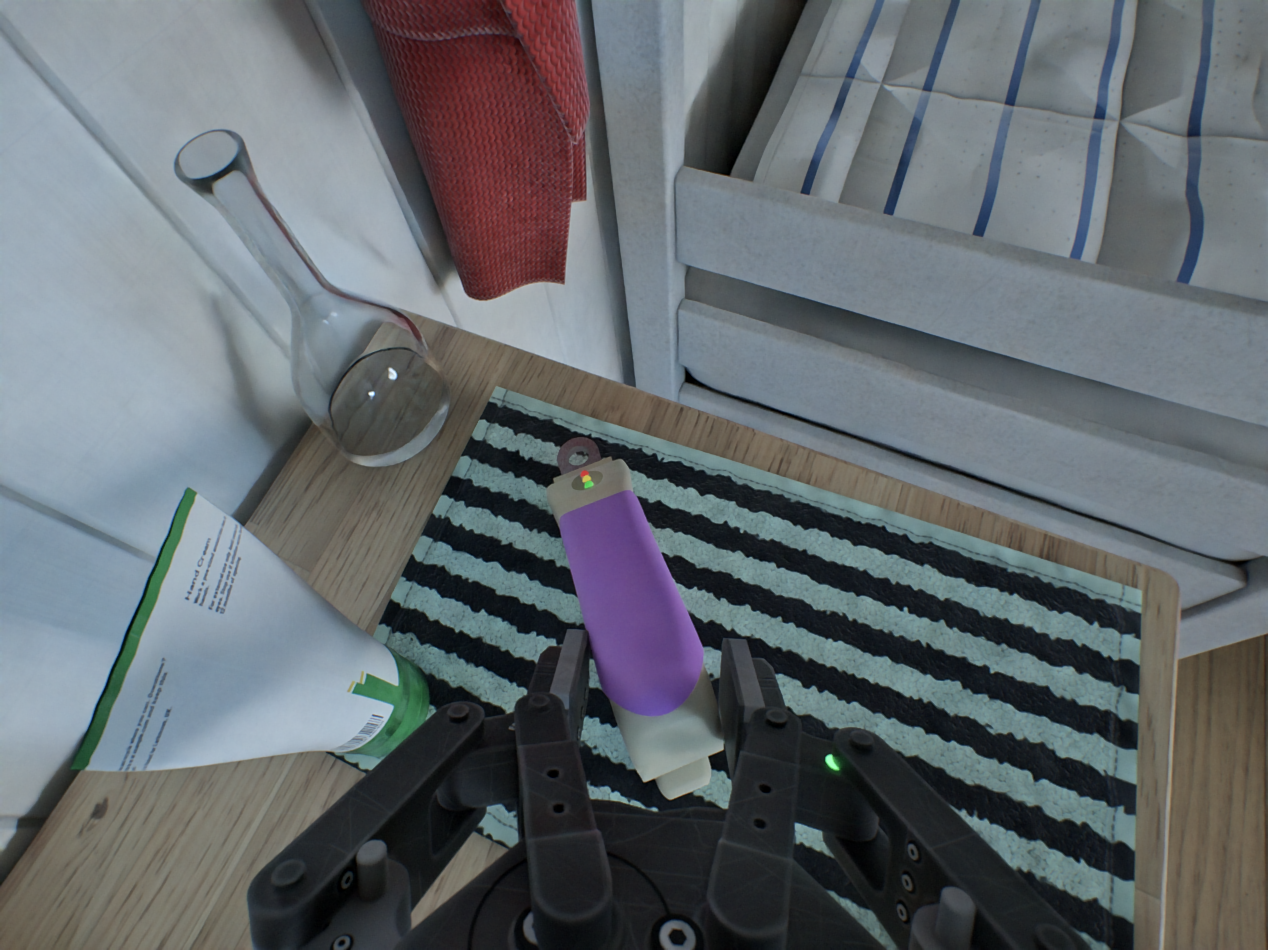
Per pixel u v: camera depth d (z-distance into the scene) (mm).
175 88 241
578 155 426
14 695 254
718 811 122
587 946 89
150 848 261
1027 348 557
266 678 181
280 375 328
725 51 866
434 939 94
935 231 517
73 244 225
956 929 101
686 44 721
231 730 172
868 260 554
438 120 318
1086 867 222
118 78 223
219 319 286
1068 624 257
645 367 828
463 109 315
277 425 336
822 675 258
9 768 261
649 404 326
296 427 349
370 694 219
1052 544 275
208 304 278
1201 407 531
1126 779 232
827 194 668
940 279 538
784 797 116
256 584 182
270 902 98
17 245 211
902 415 703
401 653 280
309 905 98
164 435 278
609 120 537
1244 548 643
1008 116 694
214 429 301
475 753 141
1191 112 670
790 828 109
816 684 257
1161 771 236
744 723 155
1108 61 711
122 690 143
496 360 348
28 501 238
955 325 571
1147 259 587
